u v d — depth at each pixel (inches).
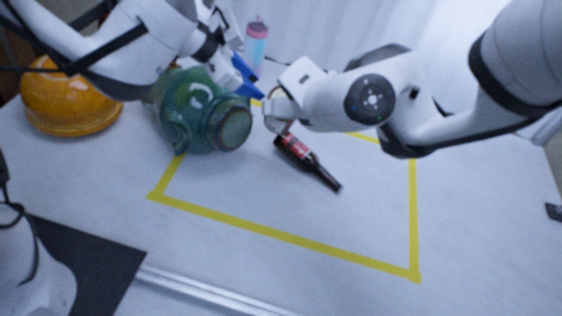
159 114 33.76
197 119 32.93
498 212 41.56
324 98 20.27
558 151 58.04
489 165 46.71
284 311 28.59
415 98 20.49
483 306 33.40
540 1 12.45
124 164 36.27
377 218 37.78
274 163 40.07
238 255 32.23
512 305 34.03
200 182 36.58
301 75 23.53
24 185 32.73
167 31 18.53
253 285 30.71
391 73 19.56
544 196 44.82
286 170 39.74
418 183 42.20
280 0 46.89
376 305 31.57
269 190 37.54
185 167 37.45
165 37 18.68
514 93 14.27
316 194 38.34
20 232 18.88
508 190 44.30
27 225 20.25
